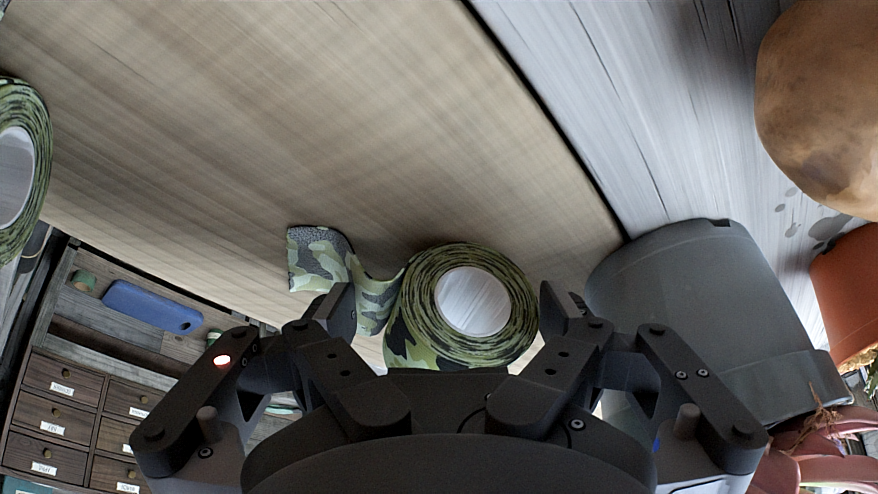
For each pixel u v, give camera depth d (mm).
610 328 125
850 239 194
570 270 206
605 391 181
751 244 171
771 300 148
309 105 120
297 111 121
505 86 119
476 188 154
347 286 163
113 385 1171
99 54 94
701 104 125
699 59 111
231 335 121
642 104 126
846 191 81
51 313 1080
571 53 111
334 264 184
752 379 126
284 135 128
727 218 179
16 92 84
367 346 266
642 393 122
